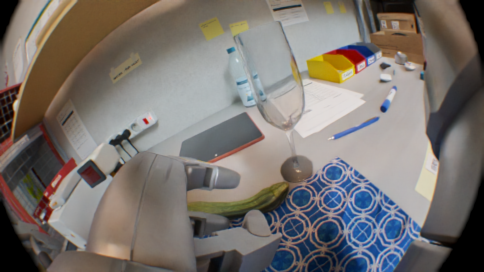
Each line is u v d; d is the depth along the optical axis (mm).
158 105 520
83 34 196
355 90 329
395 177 110
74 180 165
